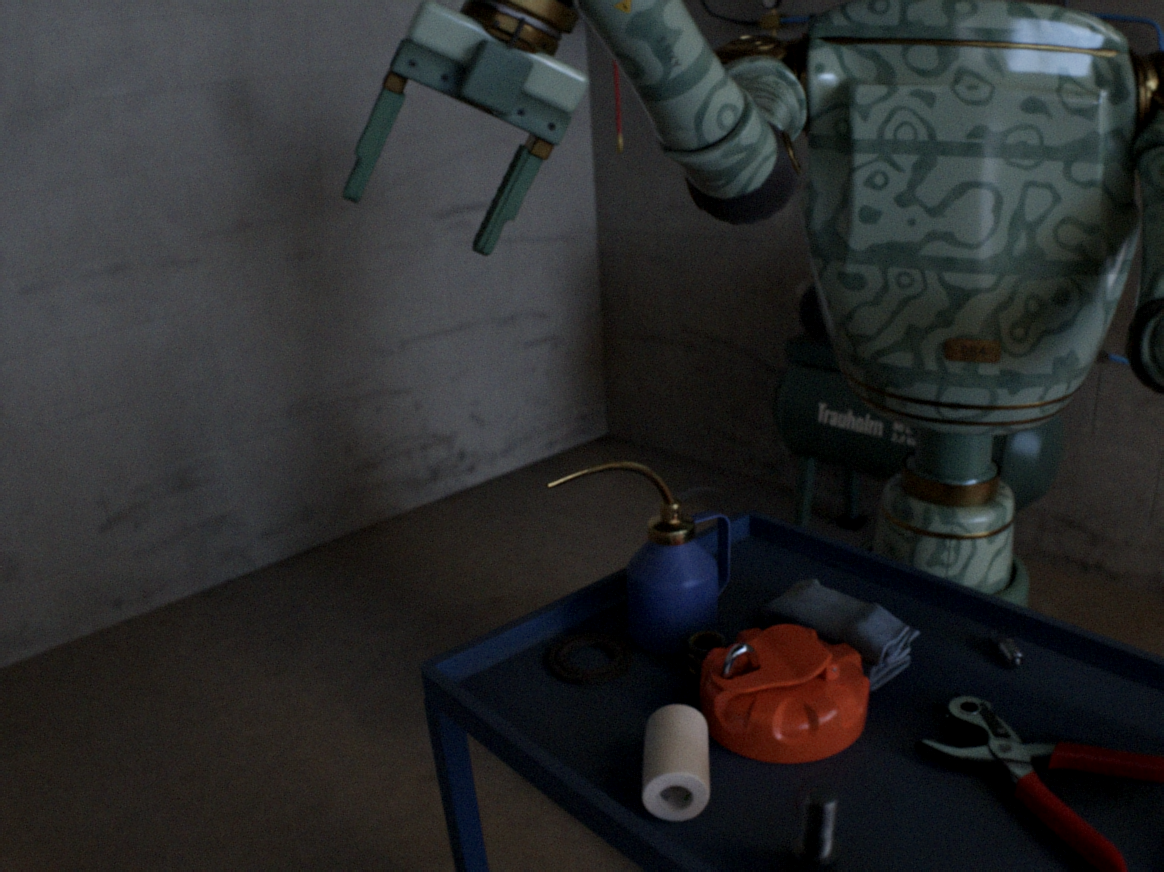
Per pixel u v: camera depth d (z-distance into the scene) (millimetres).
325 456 2739
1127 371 2051
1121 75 791
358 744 1861
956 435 1038
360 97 2544
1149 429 2042
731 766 620
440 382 2983
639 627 762
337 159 2543
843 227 944
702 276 3014
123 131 2093
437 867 1518
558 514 2910
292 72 2378
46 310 2062
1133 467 2100
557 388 3353
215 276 2370
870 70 888
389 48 2567
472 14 494
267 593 2507
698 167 639
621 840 552
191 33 2146
